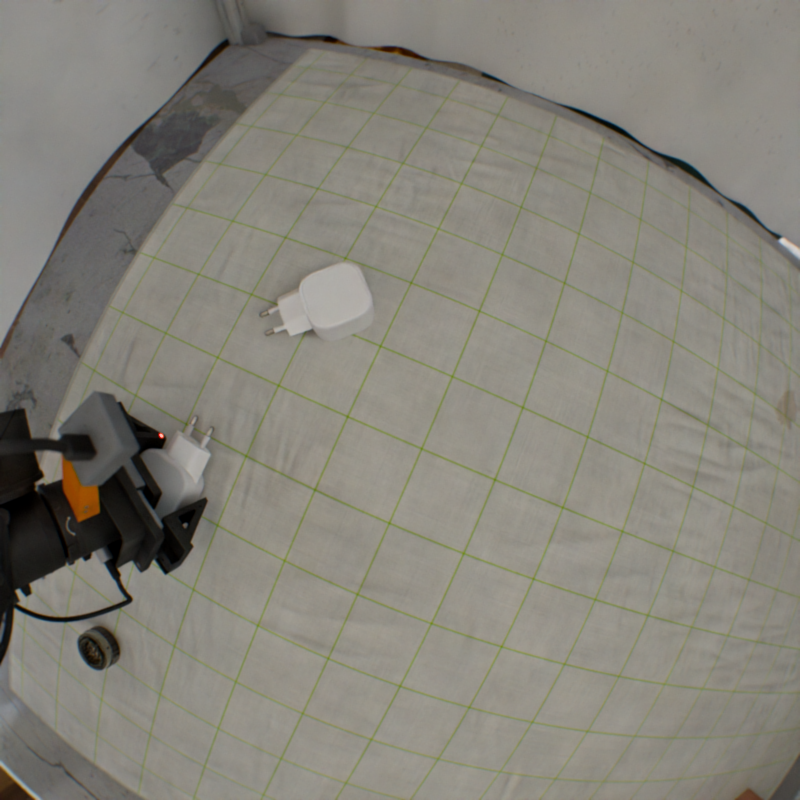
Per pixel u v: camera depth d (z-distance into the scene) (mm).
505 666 288
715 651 290
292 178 359
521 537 308
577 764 268
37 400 312
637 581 303
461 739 274
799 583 302
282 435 316
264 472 310
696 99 288
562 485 316
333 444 316
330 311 302
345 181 360
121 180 360
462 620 295
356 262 344
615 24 256
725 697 278
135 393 317
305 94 384
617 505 314
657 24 231
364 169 363
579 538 309
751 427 331
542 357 334
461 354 332
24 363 318
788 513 316
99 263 340
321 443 316
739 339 348
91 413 150
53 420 310
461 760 270
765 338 351
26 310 329
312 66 395
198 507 277
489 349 334
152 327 328
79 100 267
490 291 343
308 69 394
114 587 285
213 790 249
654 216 369
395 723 276
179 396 318
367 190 358
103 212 351
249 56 402
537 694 283
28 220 289
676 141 363
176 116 379
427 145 371
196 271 339
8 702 239
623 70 312
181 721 265
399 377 327
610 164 379
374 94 385
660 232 365
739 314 354
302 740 269
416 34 375
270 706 274
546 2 263
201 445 294
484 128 379
